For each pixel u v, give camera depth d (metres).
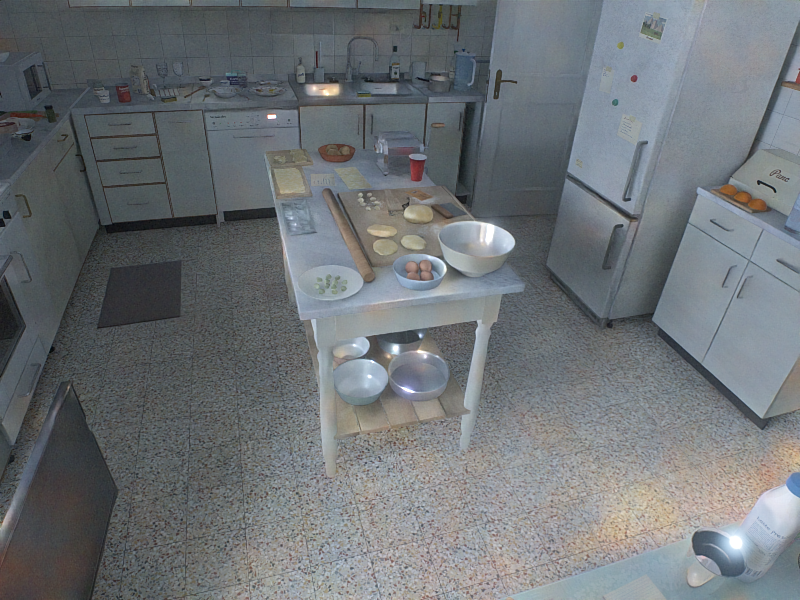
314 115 3.499
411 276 1.607
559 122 3.790
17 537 1.203
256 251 3.475
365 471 2.055
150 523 1.814
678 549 1.018
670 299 2.697
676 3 2.078
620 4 2.384
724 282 2.320
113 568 1.670
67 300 2.701
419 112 3.698
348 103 3.499
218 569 1.693
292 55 3.799
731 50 2.160
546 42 3.454
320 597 1.637
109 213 3.446
